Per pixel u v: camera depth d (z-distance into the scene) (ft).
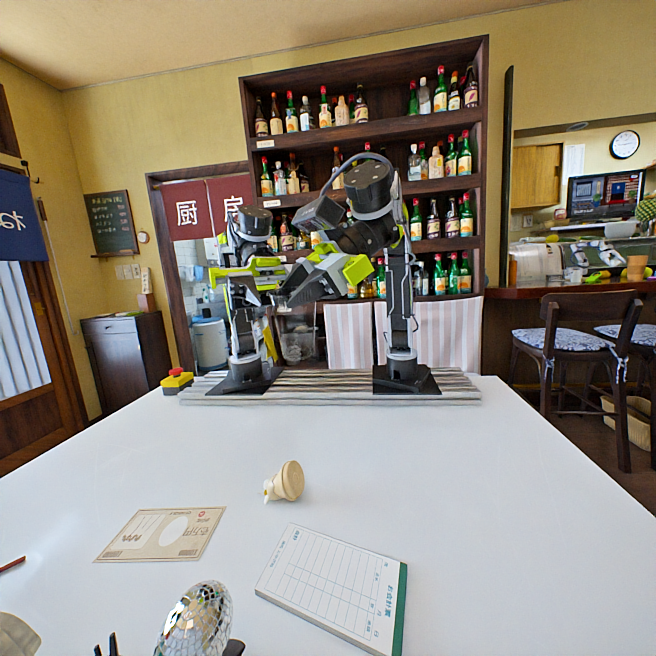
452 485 1.364
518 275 6.163
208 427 2.043
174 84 5.663
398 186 1.140
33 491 1.525
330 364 5.455
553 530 1.109
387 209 1.030
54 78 5.605
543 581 0.939
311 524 1.210
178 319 6.792
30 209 5.164
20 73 5.289
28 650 0.746
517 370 5.835
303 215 1.013
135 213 6.280
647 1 4.524
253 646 0.828
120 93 5.829
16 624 0.746
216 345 9.267
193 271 10.165
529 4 4.692
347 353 5.370
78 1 4.118
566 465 1.439
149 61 5.344
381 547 1.090
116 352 6.112
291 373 2.688
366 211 1.026
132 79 5.734
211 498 1.390
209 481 1.506
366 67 4.618
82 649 0.849
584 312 3.803
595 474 1.368
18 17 4.295
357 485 1.406
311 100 5.376
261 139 4.850
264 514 1.276
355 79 4.897
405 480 1.416
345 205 5.642
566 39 4.744
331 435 1.839
